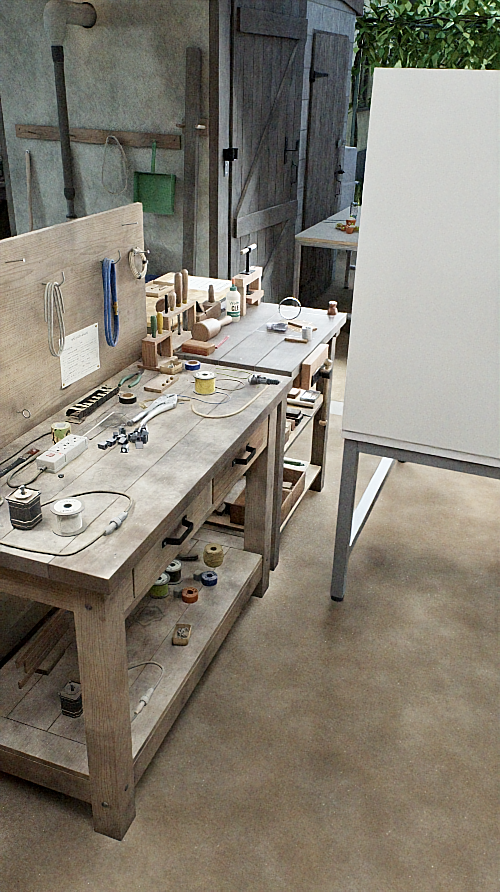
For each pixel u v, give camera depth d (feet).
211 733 7.335
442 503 11.427
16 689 6.908
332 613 9.014
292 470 10.690
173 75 12.898
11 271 6.201
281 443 8.959
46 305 6.739
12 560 5.138
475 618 9.015
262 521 8.736
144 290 8.429
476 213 6.764
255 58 13.701
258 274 10.514
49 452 6.226
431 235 6.983
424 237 7.013
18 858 6.151
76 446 6.359
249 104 13.874
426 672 8.173
